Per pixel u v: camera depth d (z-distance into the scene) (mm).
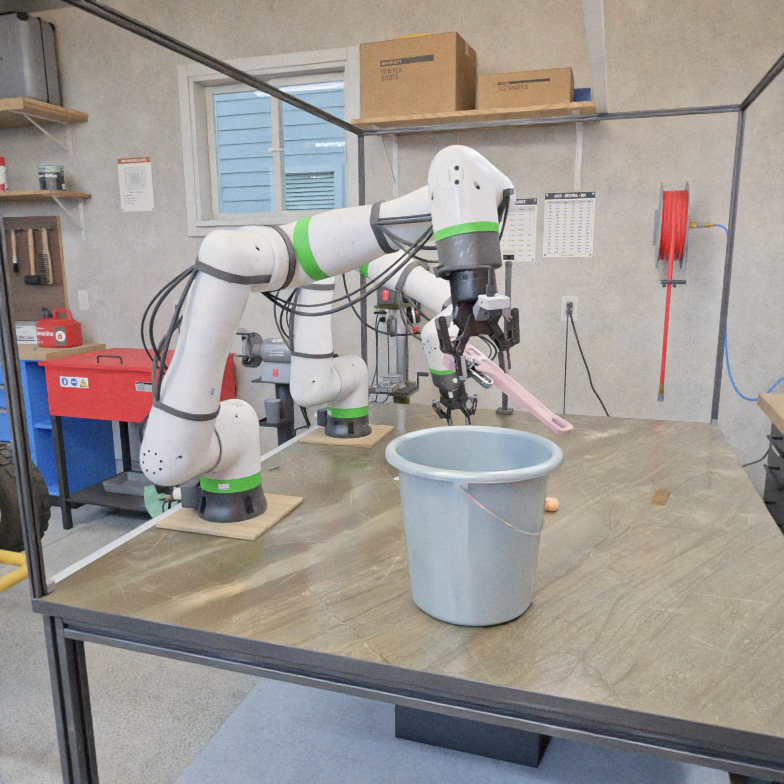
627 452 2011
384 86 2836
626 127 2869
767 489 2324
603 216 2966
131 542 1405
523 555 1057
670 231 2591
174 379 1250
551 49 2903
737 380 2922
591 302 3052
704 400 2980
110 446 4068
